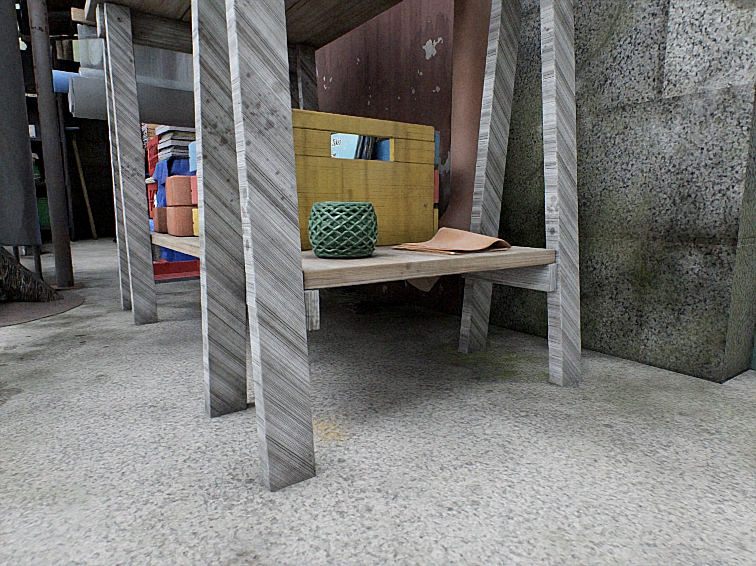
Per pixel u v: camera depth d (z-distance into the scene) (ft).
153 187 7.914
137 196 3.460
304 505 1.375
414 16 3.885
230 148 1.764
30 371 2.506
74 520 1.309
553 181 2.218
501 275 2.446
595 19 2.665
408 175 2.480
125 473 1.541
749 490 1.445
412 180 2.499
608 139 2.665
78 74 3.879
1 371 2.507
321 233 1.791
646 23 2.450
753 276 2.387
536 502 1.388
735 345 2.362
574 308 2.307
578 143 2.814
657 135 2.454
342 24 3.746
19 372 2.491
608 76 2.634
